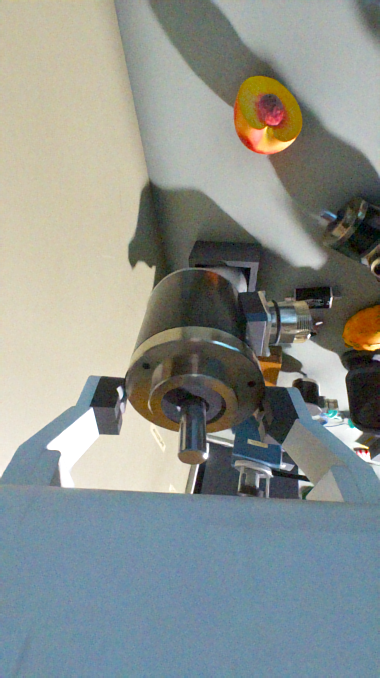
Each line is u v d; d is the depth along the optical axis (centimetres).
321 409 51.6
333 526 5.7
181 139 31.0
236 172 32.0
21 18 16.1
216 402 9.6
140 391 10.3
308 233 35.0
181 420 9.0
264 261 40.1
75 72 20.7
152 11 23.9
